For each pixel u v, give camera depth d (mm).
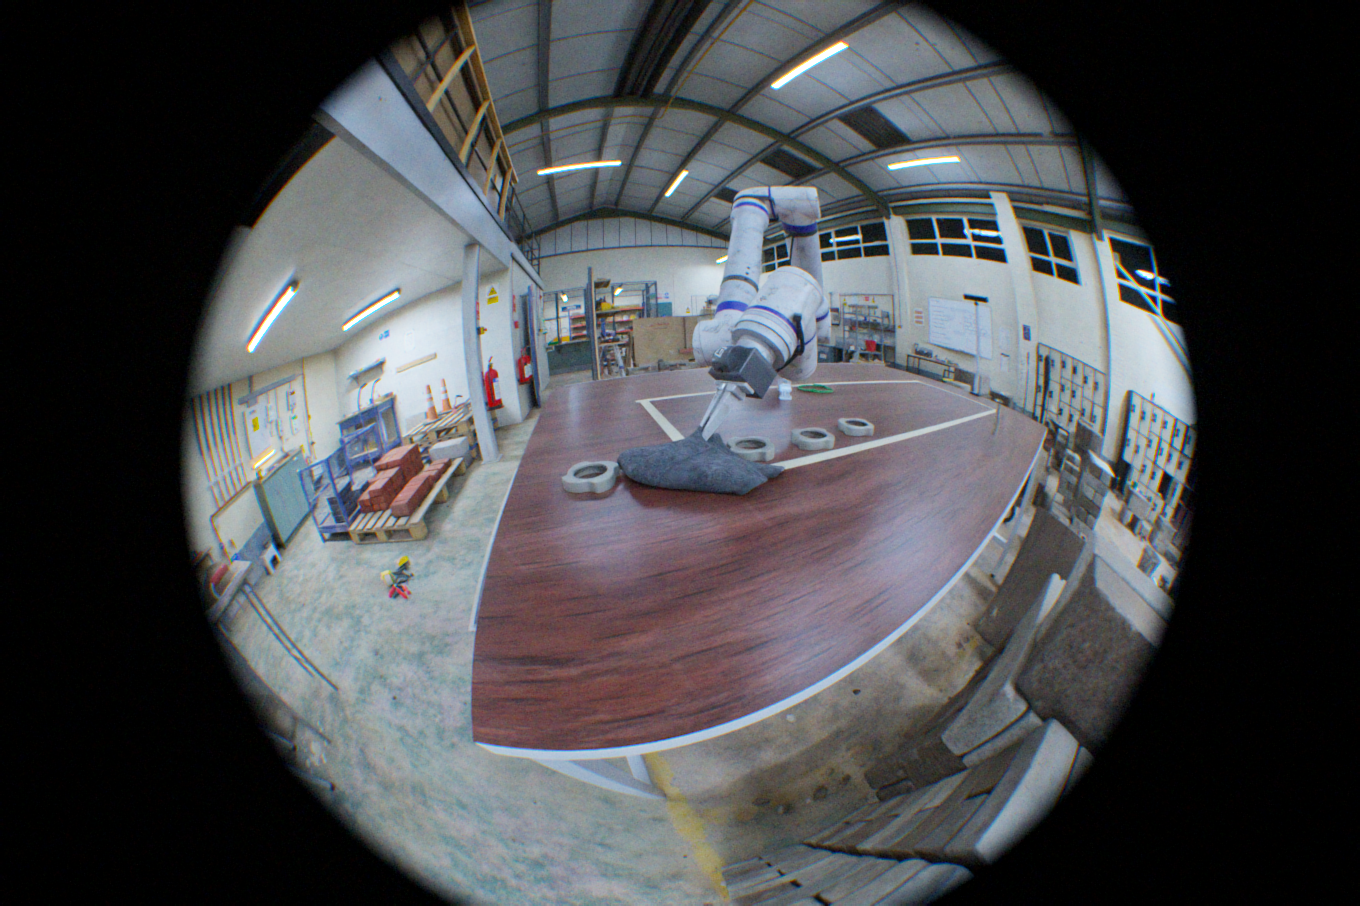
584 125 3166
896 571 230
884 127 1801
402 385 3151
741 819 328
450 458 2526
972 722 150
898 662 772
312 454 1714
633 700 149
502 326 3520
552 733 115
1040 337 2098
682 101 2605
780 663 171
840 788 357
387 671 529
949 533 258
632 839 243
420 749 269
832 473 419
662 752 606
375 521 1398
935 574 211
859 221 5690
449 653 814
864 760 433
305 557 752
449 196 991
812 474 421
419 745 285
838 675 161
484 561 1426
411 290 2298
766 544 294
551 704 137
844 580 235
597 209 8809
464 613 1058
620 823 307
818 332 1174
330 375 2148
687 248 10550
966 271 3399
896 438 533
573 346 8718
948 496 325
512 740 100
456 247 1814
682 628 208
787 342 442
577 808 335
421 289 2484
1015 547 1029
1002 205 1288
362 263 859
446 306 3065
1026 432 551
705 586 248
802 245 809
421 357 3147
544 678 157
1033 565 507
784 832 239
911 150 1953
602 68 1243
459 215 1281
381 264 1142
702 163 5514
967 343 4114
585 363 9018
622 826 295
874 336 6791
